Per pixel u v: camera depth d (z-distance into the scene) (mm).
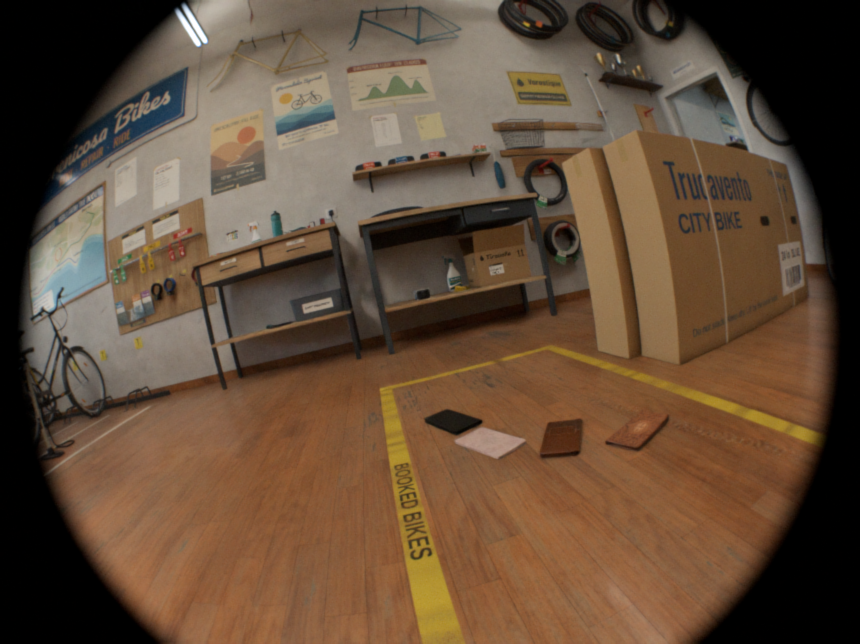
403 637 352
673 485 506
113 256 2415
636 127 3060
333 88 2605
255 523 672
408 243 2859
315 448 1070
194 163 2486
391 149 2752
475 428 1004
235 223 2624
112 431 1619
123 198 2377
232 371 2737
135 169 2363
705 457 537
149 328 2577
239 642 323
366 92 2654
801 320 955
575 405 985
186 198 2516
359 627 376
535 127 2800
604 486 586
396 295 2889
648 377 1019
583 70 2878
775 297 1118
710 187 989
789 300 1151
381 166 2593
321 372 2270
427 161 2643
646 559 374
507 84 2820
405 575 483
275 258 2306
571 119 2945
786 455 398
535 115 2891
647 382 986
